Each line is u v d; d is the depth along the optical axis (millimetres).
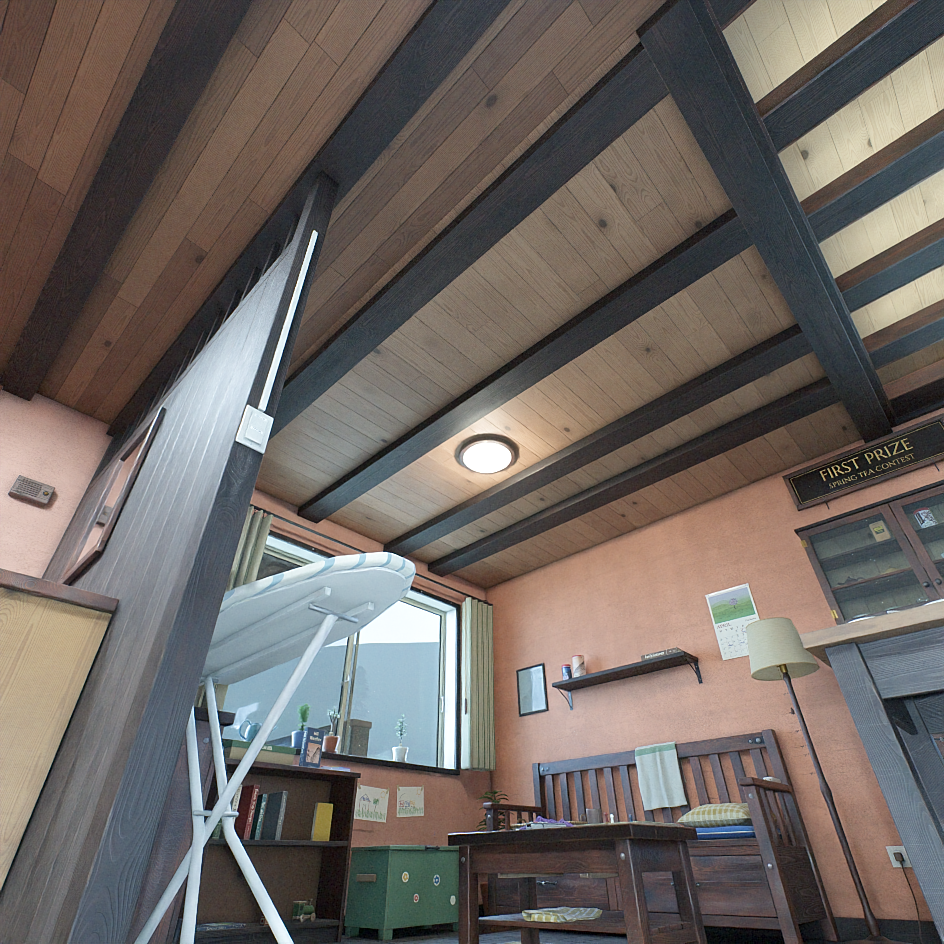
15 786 1093
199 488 1299
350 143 1994
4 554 2698
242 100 1940
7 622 1190
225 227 2324
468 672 4514
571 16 1759
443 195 2224
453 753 4263
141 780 869
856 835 2756
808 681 3183
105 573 1651
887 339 2932
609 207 2273
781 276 2468
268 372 1435
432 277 2453
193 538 1145
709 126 1960
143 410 3141
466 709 4345
